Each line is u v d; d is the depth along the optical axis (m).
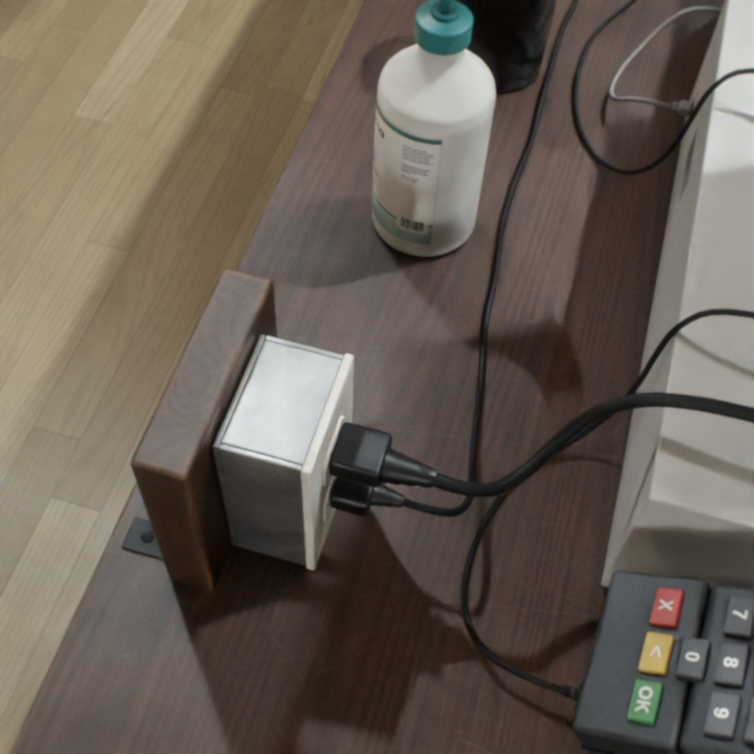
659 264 0.714
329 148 0.769
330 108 0.793
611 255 0.724
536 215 0.741
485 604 0.582
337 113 0.790
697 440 0.514
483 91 0.619
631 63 0.835
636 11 0.872
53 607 1.521
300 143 0.771
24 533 1.582
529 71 0.800
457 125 0.615
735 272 0.574
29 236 1.900
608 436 0.644
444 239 0.699
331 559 0.593
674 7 0.877
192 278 1.862
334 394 0.507
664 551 0.533
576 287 0.707
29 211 1.933
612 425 0.649
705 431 0.517
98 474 1.642
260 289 0.525
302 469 0.485
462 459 0.631
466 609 0.574
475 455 0.620
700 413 0.523
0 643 1.488
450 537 0.603
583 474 0.629
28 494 1.618
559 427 0.646
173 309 1.823
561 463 0.633
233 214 1.948
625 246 0.729
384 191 0.678
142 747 0.532
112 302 1.826
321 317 0.685
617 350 0.680
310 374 0.514
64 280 1.848
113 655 0.557
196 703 0.545
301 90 2.139
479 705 0.551
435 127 0.614
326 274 0.705
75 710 0.541
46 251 1.883
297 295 0.694
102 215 1.934
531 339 0.682
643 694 0.452
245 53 2.195
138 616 0.570
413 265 0.712
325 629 0.570
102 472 1.644
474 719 0.547
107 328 1.796
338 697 0.550
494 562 0.596
